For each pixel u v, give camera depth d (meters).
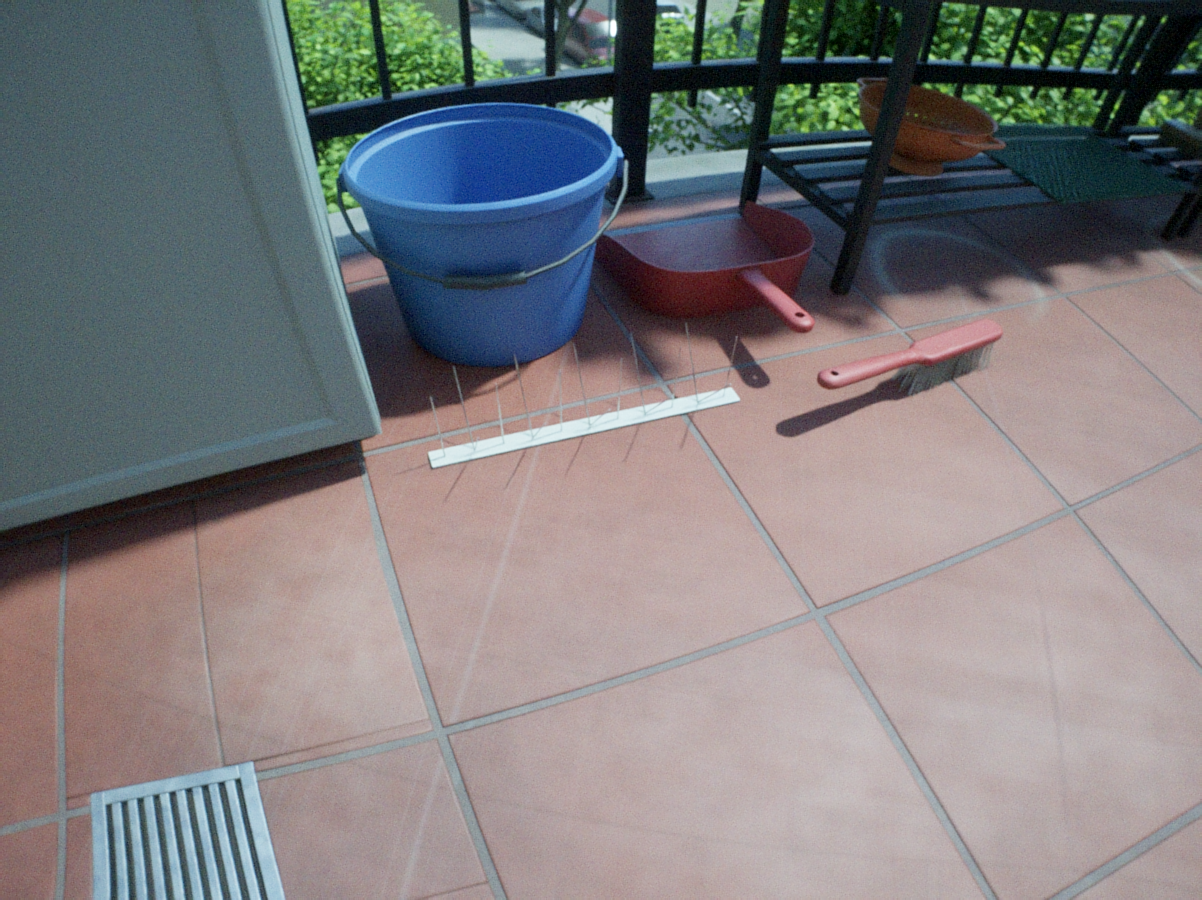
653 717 0.562
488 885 0.466
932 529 0.688
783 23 0.845
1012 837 0.477
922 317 0.922
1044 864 0.459
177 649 0.586
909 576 0.653
